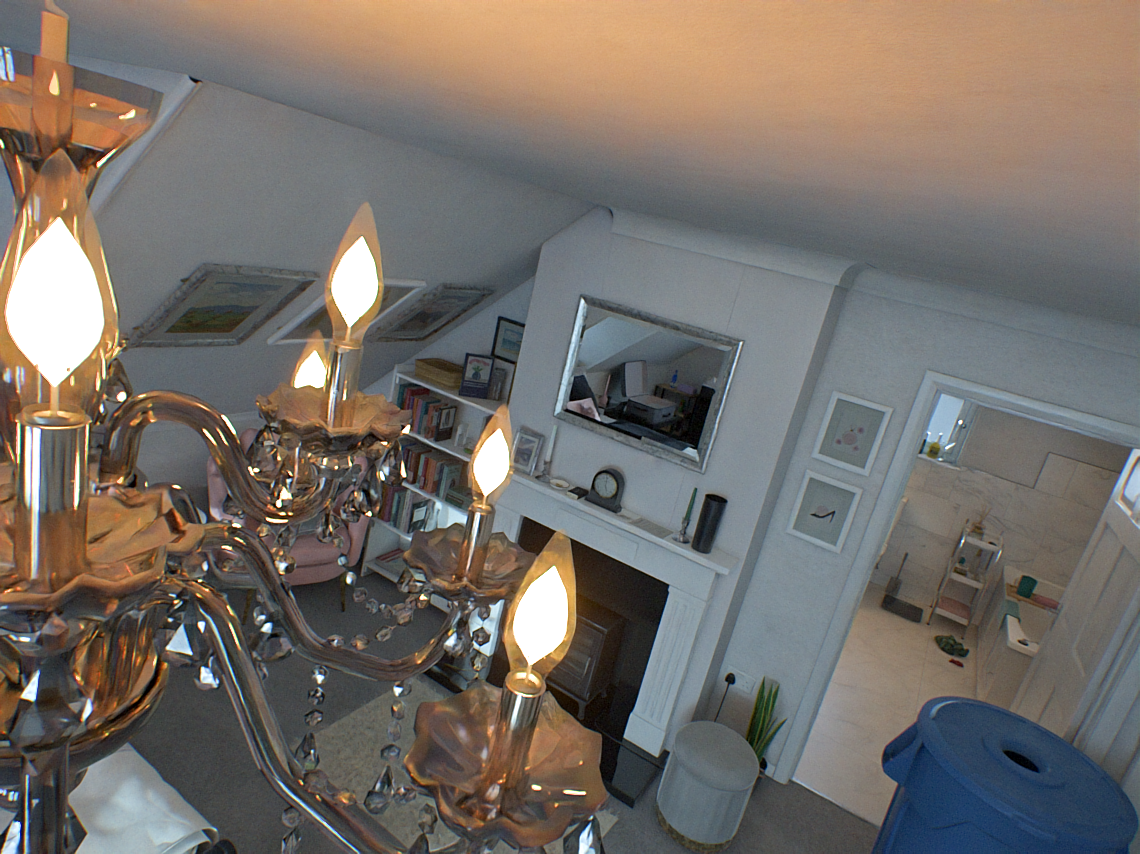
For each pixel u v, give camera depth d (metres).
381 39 0.667
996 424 5.483
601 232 3.190
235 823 2.539
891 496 2.986
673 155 0.981
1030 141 0.485
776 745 3.403
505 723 0.351
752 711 3.443
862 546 3.066
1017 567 5.528
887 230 1.295
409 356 4.216
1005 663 4.244
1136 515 3.024
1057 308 2.548
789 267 2.787
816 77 0.456
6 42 1.896
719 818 2.835
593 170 1.511
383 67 0.825
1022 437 5.408
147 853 1.759
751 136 0.707
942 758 2.441
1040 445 5.356
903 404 2.928
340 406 0.441
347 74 0.954
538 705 0.351
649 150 0.989
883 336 2.933
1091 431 2.611
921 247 1.472
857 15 0.339
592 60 0.552
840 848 3.088
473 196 2.619
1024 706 3.581
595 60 0.550
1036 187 0.627
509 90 0.777
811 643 3.253
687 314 3.036
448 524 4.280
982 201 0.761
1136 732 2.670
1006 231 0.943
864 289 2.935
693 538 3.042
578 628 3.351
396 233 2.650
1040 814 2.251
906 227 1.175
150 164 1.763
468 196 2.603
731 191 1.268
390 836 2.633
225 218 2.112
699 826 2.852
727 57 0.459
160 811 1.863
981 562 5.650
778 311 2.842
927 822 2.491
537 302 3.408
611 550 3.282
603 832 2.874
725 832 2.872
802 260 2.749
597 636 3.303
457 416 4.136
